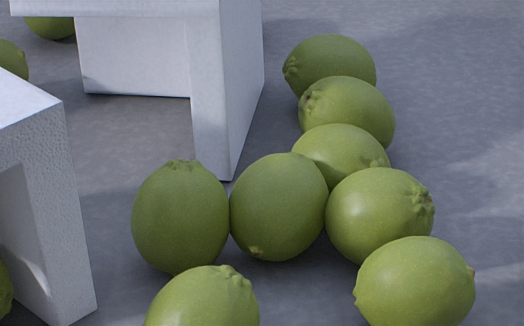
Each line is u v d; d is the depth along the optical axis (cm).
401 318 63.4
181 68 88.3
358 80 79.0
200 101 76.5
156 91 89.9
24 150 60.2
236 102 80.1
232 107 78.7
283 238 69.8
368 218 68.3
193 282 61.2
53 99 60.7
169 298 61.1
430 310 62.9
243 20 80.6
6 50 86.0
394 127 80.1
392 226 68.2
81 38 87.5
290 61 85.1
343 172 72.8
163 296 61.6
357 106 77.6
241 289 61.9
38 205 62.6
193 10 72.3
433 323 63.5
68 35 97.9
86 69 89.2
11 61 85.9
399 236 68.6
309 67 84.1
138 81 89.4
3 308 66.0
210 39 73.5
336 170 72.9
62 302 67.2
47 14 73.4
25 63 87.5
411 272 62.5
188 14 72.5
